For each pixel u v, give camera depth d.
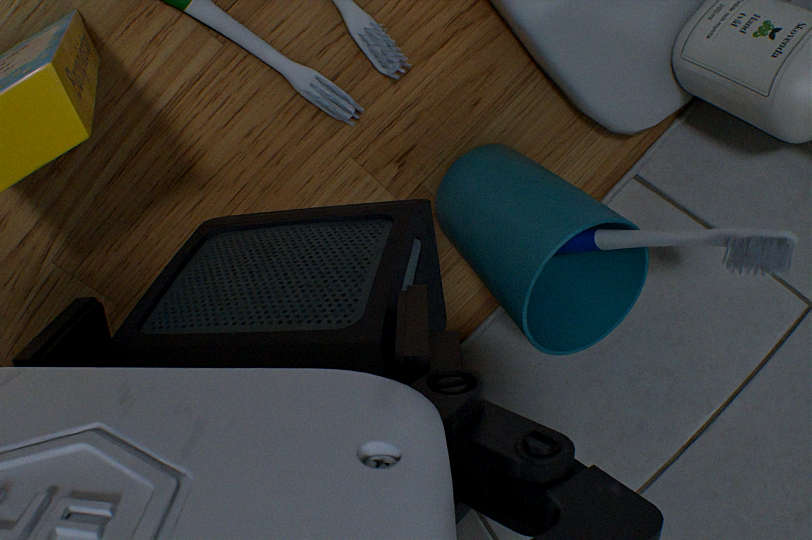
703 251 0.340
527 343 0.388
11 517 0.067
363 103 0.305
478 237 0.305
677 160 0.381
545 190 0.290
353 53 0.290
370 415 0.090
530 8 0.288
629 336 0.346
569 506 0.099
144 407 0.091
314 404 0.092
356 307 0.168
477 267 0.312
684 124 0.390
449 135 0.333
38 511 0.068
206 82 0.269
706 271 0.333
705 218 0.349
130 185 0.278
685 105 0.389
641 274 0.296
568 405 0.349
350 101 0.287
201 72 0.266
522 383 0.375
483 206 0.306
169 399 0.093
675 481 0.288
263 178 0.304
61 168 0.260
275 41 0.272
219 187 0.297
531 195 0.290
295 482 0.076
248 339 0.160
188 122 0.275
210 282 0.189
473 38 0.309
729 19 0.302
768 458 0.263
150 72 0.256
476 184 0.317
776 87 0.270
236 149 0.291
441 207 0.340
